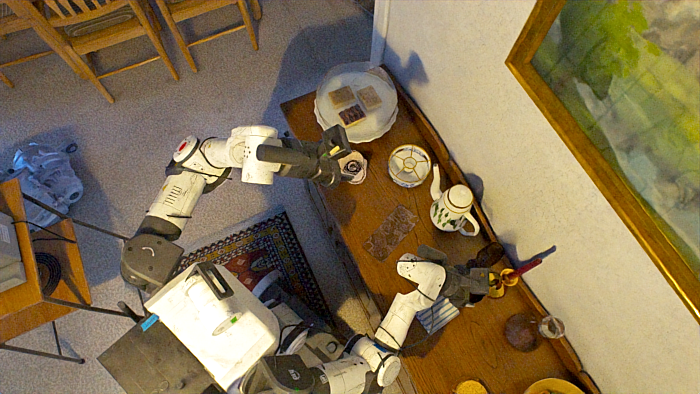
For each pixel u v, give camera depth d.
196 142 1.022
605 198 0.815
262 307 0.930
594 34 0.708
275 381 0.805
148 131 2.552
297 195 2.408
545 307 1.311
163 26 2.852
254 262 2.257
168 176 1.033
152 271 0.897
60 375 2.047
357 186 1.497
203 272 0.792
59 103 2.618
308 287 2.211
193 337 0.847
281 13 2.904
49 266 1.627
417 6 1.282
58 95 2.640
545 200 1.083
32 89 2.655
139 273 0.885
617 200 0.800
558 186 1.011
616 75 0.701
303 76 2.712
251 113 2.606
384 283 1.372
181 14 2.355
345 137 0.927
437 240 1.427
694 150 0.629
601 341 1.106
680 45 0.586
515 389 1.260
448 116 1.390
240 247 2.286
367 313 2.012
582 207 0.962
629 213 0.787
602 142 0.788
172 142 2.526
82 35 2.248
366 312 2.016
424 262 1.095
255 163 0.859
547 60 0.832
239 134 0.895
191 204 1.019
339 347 1.903
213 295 0.791
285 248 2.287
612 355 1.086
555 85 0.840
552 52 0.811
